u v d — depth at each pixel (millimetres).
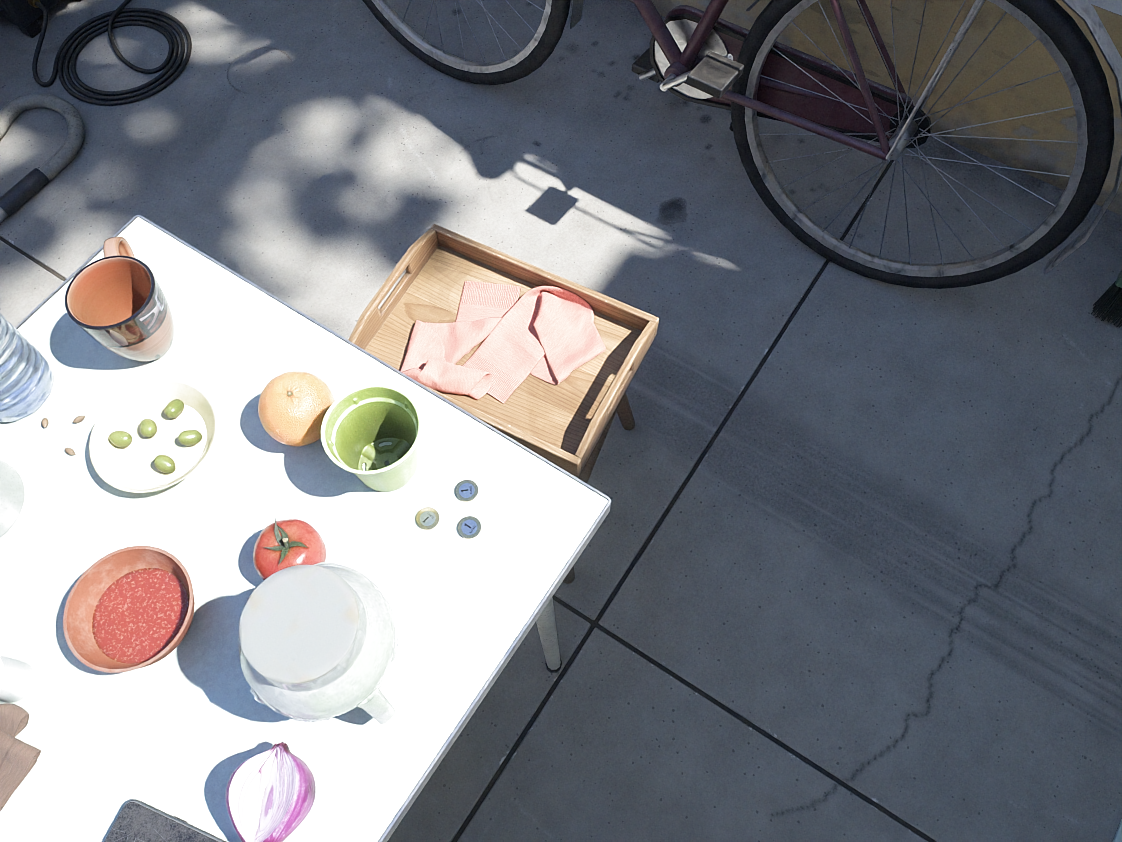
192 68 2214
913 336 1841
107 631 824
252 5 2313
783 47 1687
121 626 826
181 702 812
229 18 2293
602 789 1465
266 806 731
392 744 794
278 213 2007
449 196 2021
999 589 1603
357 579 731
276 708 696
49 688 819
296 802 722
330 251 1957
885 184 2020
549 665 1507
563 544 874
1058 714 1506
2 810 773
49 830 766
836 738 1495
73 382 963
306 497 900
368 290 1910
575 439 1251
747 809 1448
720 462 1721
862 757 1481
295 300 1901
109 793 778
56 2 2268
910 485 1695
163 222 2000
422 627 840
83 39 2259
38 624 846
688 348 1836
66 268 1947
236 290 1013
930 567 1623
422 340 1316
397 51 2230
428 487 903
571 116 2125
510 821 1445
